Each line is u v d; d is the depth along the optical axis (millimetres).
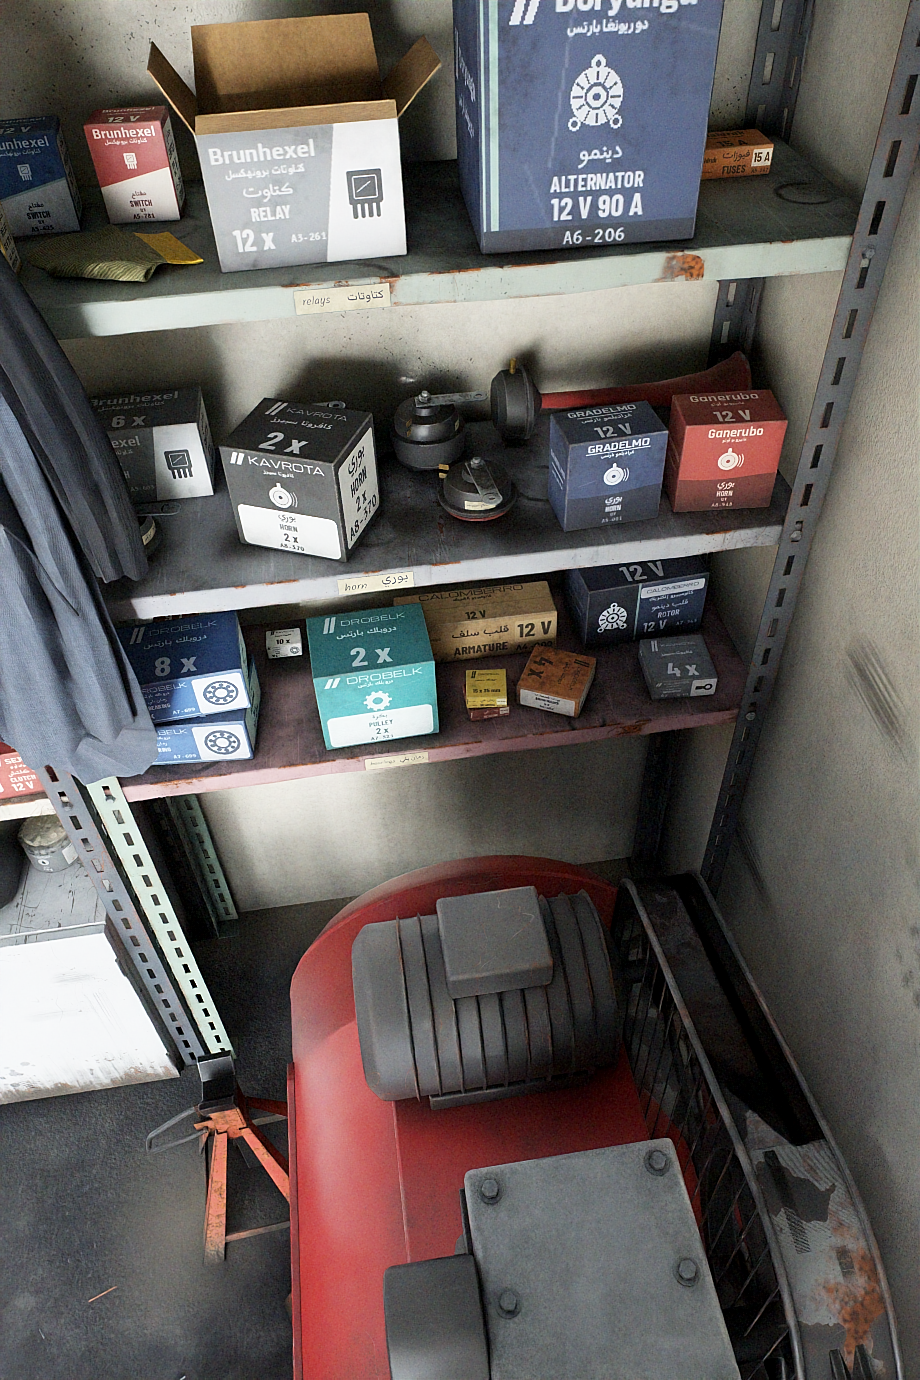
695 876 1021
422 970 962
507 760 1869
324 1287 1058
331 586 1122
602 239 916
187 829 1846
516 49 802
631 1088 1064
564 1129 1035
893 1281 1260
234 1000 1944
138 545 959
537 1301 652
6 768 1261
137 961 1586
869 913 1200
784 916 1472
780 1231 715
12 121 945
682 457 1126
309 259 908
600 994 959
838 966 1306
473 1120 1044
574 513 1142
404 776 1858
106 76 1019
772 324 1263
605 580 1404
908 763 1066
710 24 804
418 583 1138
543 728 1357
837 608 1184
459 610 1421
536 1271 664
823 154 1084
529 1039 954
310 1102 1212
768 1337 811
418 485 1235
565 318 1275
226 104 905
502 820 1997
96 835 1357
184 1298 1584
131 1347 1539
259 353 1247
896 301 979
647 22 798
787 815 1414
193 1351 1533
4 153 926
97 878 1423
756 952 1612
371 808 1909
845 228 937
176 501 1225
